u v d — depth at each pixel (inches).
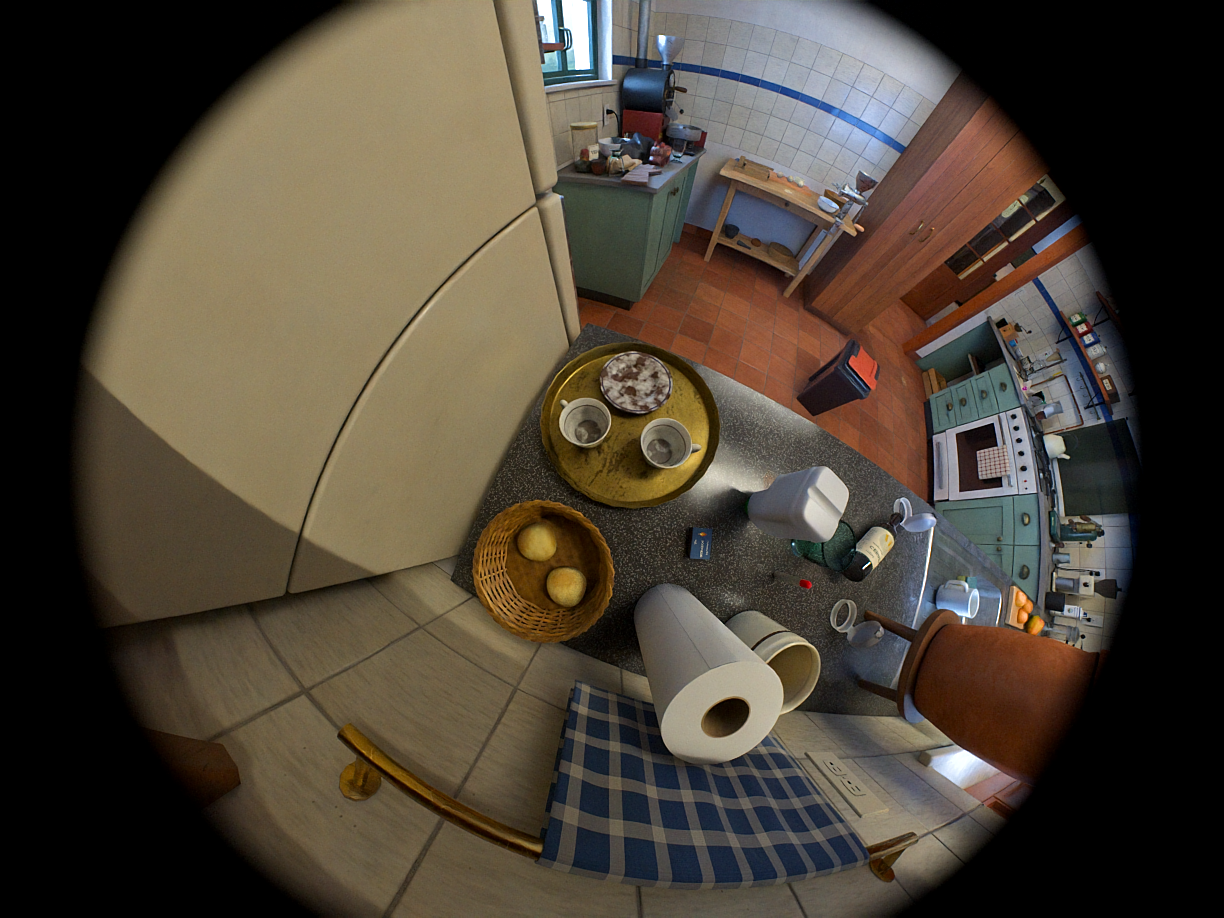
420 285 5.98
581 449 15.94
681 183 37.97
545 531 13.55
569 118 22.76
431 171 3.75
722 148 38.37
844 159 25.06
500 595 12.66
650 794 3.83
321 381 4.43
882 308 43.70
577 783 3.75
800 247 55.69
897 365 59.50
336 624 5.85
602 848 2.16
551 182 7.75
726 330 59.98
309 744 2.04
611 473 15.59
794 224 49.84
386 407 7.04
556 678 10.10
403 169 3.12
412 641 7.74
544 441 15.24
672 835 2.62
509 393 14.85
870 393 56.31
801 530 8.94
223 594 2.39
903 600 12.76
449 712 5.59
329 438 5.27
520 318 12.11
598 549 14.20
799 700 8.01
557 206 9.16
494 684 7.96
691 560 14.42
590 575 14.15
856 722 9.82
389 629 7.51
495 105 3.37
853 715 10.83
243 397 2.57
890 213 23.43
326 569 6.03
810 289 60.30
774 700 5.07
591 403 14.33
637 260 44.52
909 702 6.48
